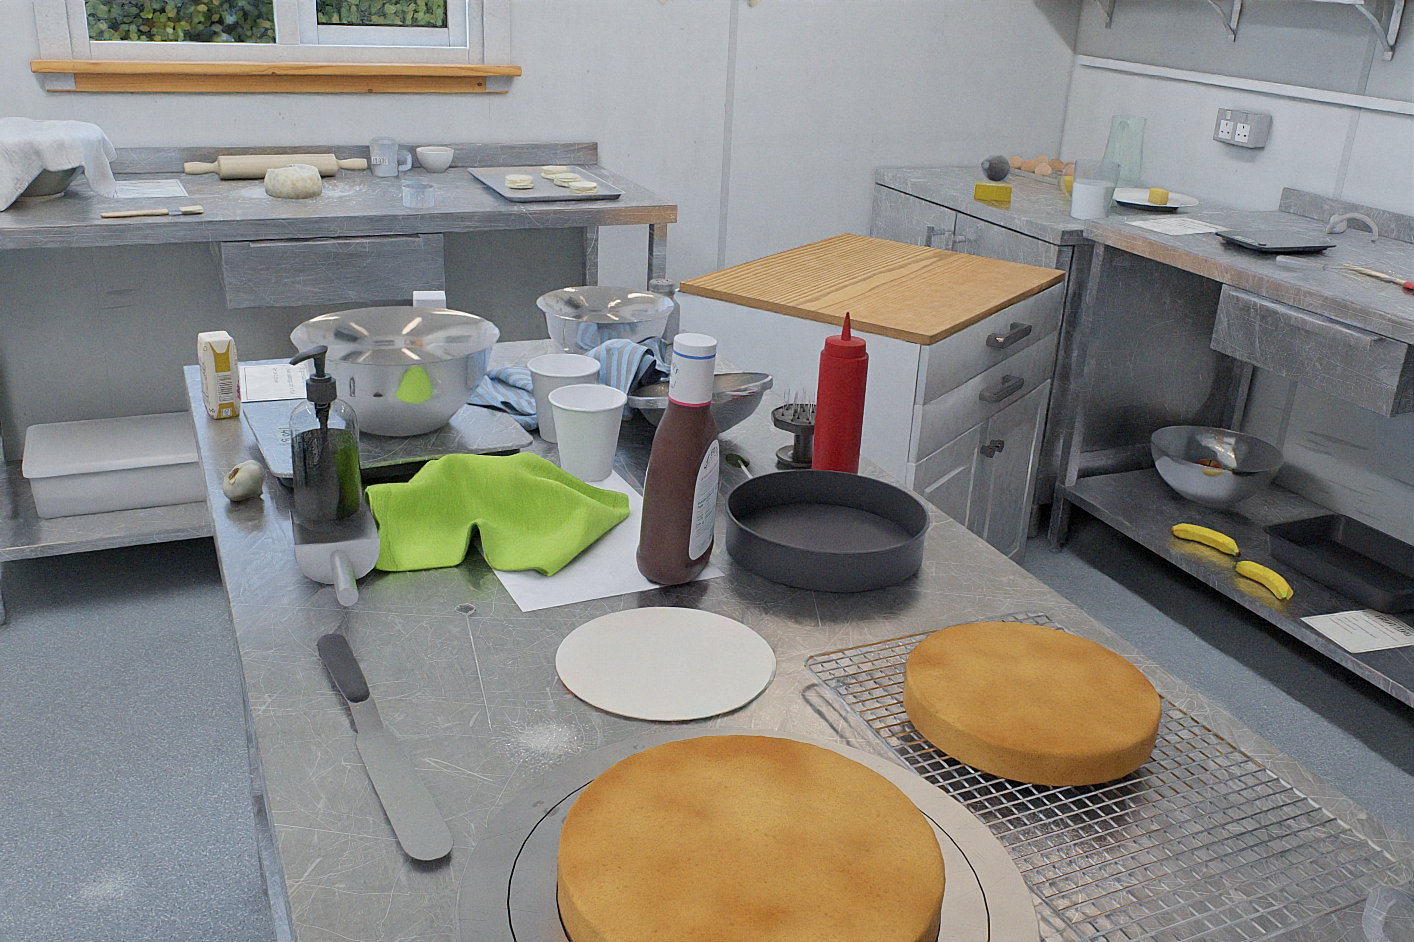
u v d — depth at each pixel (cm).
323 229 278.4
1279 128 340.8
